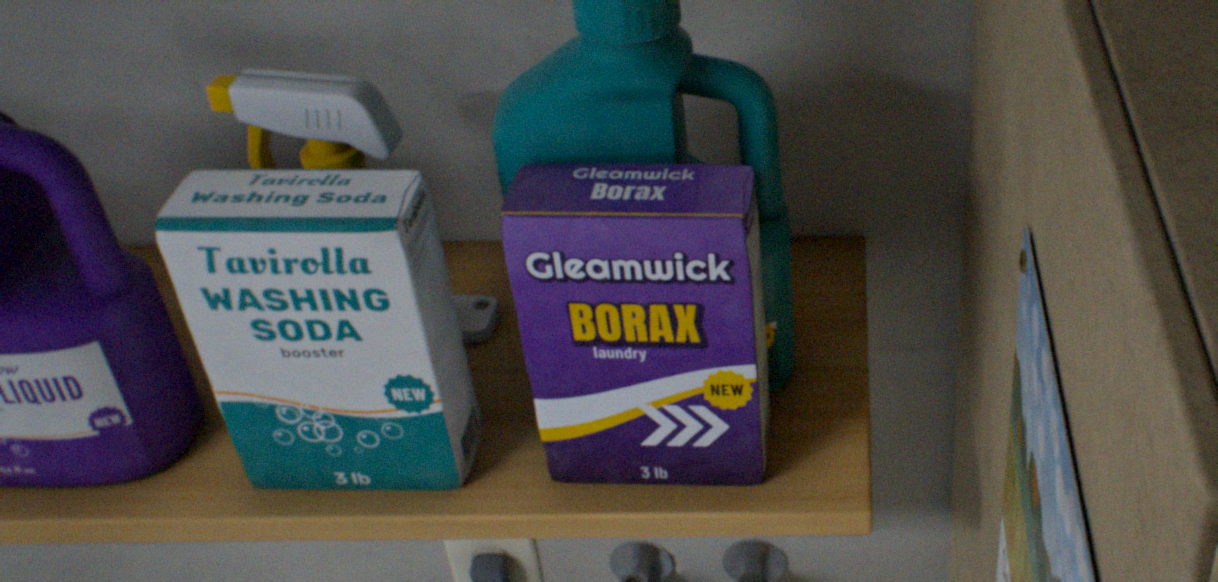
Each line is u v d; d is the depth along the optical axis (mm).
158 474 831
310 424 785
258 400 775
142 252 1015
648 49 738
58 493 819
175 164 984
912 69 939
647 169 739
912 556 1227
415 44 928
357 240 708
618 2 717
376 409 777
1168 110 462
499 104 778
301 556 1227
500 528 804
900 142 973
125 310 775
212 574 1241
